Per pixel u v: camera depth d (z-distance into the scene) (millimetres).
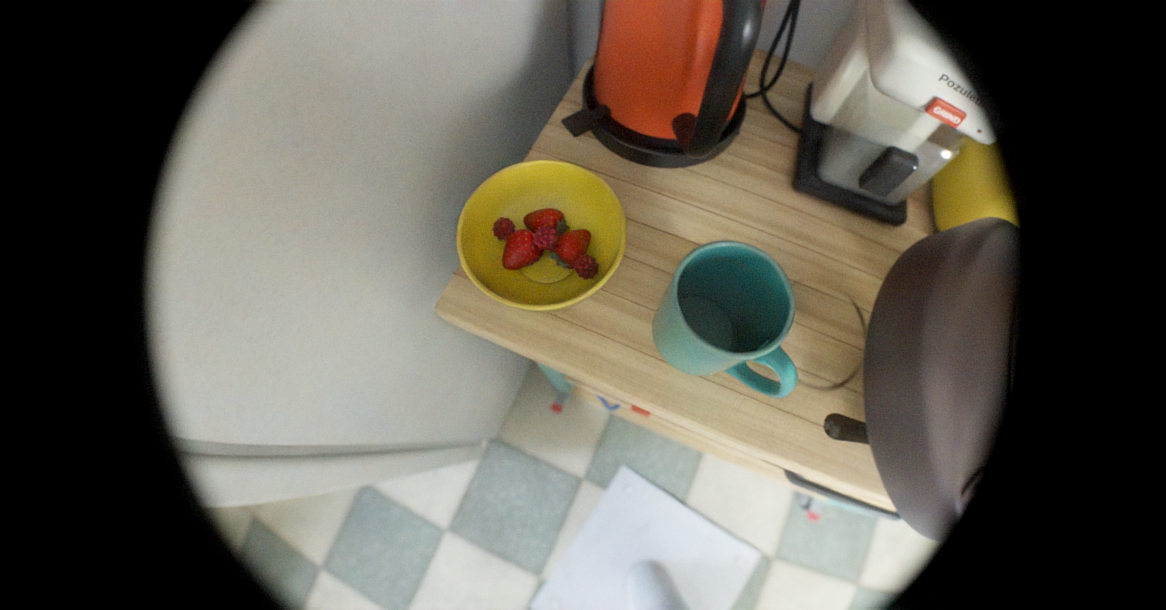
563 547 1042
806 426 302
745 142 406
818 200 380
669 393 314
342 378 363
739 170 393
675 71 303
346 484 434
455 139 391
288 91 206
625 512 1064
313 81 219
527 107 511
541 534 1055
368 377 406
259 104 192
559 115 421
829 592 971
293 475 335
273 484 310
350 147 270
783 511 1063
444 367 588
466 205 315
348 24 223
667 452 1132
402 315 426
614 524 1053
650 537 1038
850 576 984
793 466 294
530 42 446
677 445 1139
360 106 263
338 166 267
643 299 343
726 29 213
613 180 389
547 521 1068
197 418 217
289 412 306
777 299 257
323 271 292
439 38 306
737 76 235
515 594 997
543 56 492
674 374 319
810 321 334
